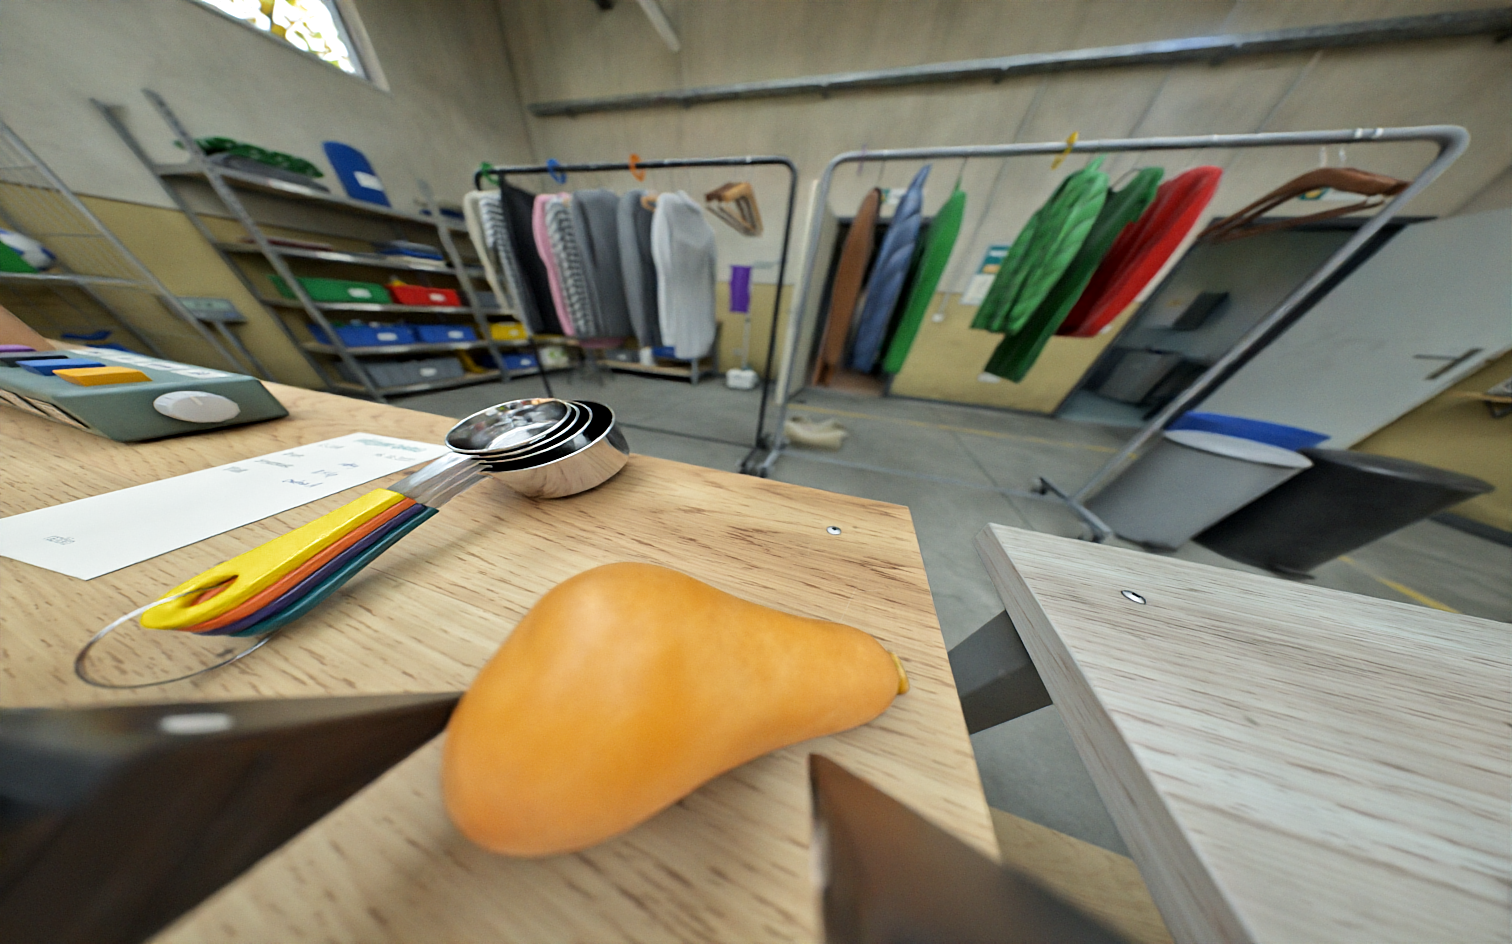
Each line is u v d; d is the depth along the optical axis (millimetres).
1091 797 586
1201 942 73
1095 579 163
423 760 83
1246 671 122
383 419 295
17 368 233
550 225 1137
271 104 1836
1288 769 94
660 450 1878
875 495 1560
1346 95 1821
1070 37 1960
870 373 5301
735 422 2452
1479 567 1344
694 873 69
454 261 2452
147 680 95
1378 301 2034
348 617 117
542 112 2889
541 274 1396
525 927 62
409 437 263
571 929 62
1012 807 567
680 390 3292
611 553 157
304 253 1806
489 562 146
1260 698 113
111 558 133
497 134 2864
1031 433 2719
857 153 958
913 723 98
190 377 241
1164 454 1215
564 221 1156
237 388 250
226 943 59
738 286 2898
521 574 141
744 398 3164
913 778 86
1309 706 111
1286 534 1165
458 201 2743
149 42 1511
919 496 1580
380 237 2379
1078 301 1036
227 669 99
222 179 1680
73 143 1430
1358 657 131
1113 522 1361
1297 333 2360
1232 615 147
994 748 645
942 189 2510
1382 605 160
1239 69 1867
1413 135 697
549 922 63
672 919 64
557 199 1124
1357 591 1154
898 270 929
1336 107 1851
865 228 893
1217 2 1769
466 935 61
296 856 68
